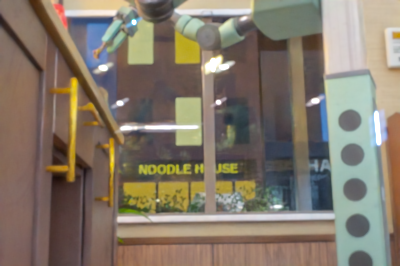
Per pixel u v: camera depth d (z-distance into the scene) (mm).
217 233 2369
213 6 2676
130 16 2045
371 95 1443
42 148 865
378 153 1436
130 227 2367
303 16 1582
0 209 691
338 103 1449
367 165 1391
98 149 1471
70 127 898
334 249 2359
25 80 806
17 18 744
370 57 2550
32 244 830
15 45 760
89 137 1289
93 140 1347
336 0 1519
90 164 1298
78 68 1103
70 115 902
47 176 894
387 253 1392
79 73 1132
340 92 1453
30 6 808
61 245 1280
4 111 711
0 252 689
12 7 723
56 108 962
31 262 824
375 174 1380
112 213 1732
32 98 842
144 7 1362
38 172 852
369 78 1440
